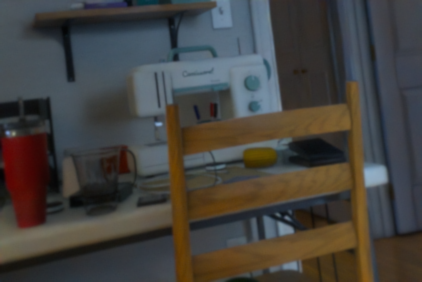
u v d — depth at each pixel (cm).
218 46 200.7
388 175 344.0
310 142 147.9
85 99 184.7
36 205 111.3
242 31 204.0
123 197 125.9
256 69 164.4
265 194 115.0
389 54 344.0
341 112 121.6
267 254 116.1
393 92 343.1
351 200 124.9
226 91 165.5
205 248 194.4
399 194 339.8
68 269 179.9
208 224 121.5
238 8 204.1
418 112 347.7
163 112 155.9
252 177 129.0
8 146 110.3
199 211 111.9
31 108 173.5
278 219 176.5
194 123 196.0
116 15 173.3
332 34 358.0
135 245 186.9
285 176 116.9
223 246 196.5
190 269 111.5
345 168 123.2
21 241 106.0
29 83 179.6
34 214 111.1
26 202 110.6
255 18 203.7
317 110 119.3
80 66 184.9
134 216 112.8
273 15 432.0
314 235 120.4
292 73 413.1
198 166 156.1
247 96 162.9
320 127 119.1
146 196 122.5
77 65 184.6
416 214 342.3
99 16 171.1
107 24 188.6
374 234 338.0
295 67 408.0
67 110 182.7
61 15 165.4
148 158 151.2
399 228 338.9
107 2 189.0
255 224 200.8
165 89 156.2
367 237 124.7
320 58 375.4
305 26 389.3
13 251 105.4
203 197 112.2
